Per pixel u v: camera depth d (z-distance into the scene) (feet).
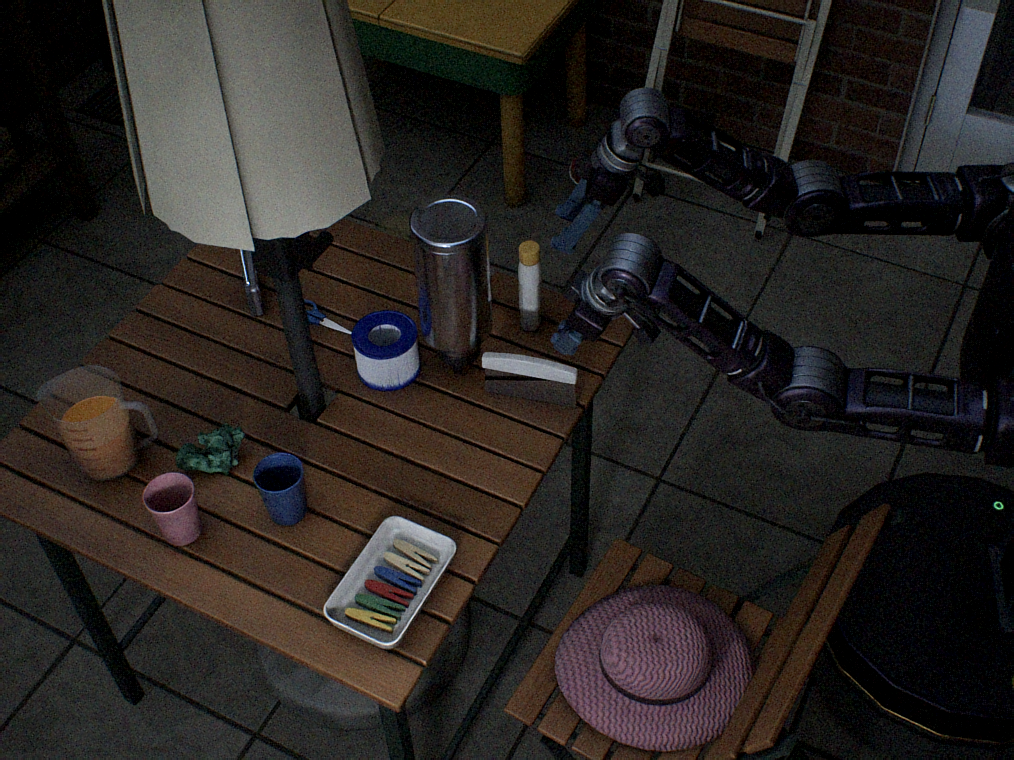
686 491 8.973
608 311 5.221
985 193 5.975
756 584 8.417
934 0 9.812
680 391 9.612
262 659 7.964
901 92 10.506
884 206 5.970
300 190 4.883
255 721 7.861
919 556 7.532
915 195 6.045
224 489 6.118
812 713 7.779
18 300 10.551
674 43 11.257
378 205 11.237
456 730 7.780
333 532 5.923
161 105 4.606
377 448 6.298
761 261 10.568
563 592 8.429
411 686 5.370
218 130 4.615
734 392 9.589
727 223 10.910
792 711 7.788
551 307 6.898
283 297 5.857
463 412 6.403
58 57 12.496
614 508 8.883
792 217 5.977
